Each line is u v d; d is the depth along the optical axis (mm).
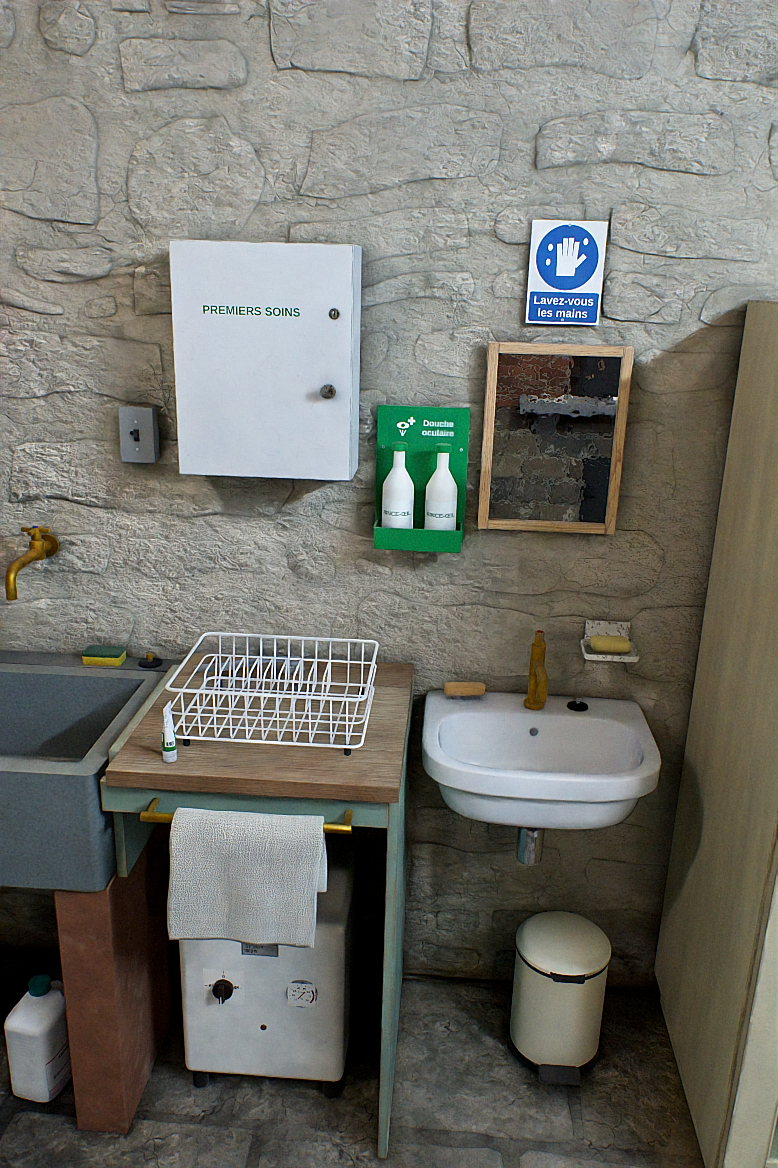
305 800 1727
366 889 2431
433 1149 2015
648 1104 2142
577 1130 2074
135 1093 2070
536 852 2073
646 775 1873
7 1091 2125
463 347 1996
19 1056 2060
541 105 1847
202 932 1740
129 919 1971
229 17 1837
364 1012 2384
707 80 1815
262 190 1930
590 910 2414
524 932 2211
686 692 2209
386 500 2028
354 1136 2042
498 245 1936
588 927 2223
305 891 1696
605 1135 2060
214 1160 1976
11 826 1778
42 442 2130
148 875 2088
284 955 1998
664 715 2232
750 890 1729
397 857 1772
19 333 2049
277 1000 2037
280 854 1674
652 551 2107
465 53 1829
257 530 2158
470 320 1985
